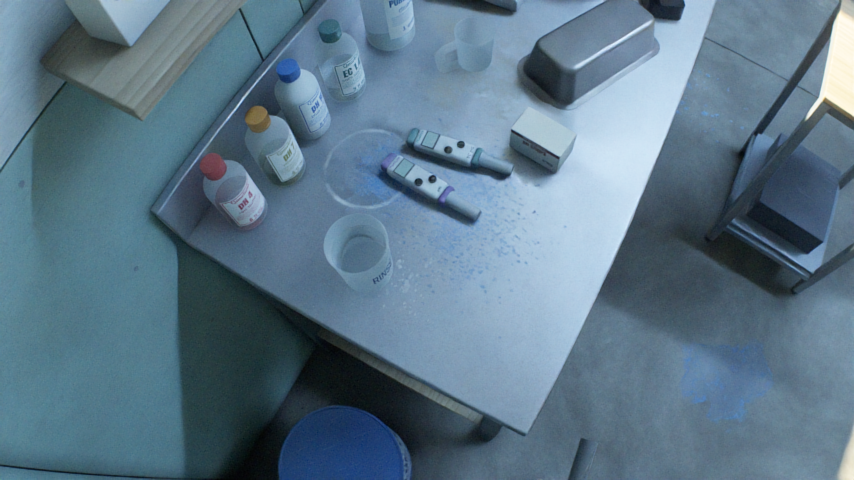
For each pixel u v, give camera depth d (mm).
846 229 1691
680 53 923
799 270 1513
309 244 823
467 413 1345
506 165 831
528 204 829
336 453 1251
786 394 1513
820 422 1470
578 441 1515
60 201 584
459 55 934
